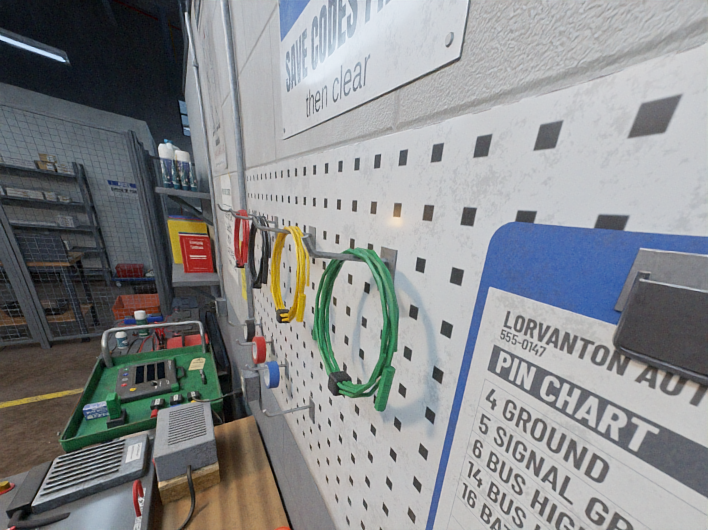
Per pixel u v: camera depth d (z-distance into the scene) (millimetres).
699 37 113
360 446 347
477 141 167
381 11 252
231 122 891
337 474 424
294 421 601
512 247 136
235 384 1846
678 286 87
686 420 94
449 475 189
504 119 153
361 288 300
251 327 744
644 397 102
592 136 123
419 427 245
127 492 809
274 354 690
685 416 94
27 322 3000
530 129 143
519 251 133
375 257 223
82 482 793
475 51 185
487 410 157
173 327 2096
